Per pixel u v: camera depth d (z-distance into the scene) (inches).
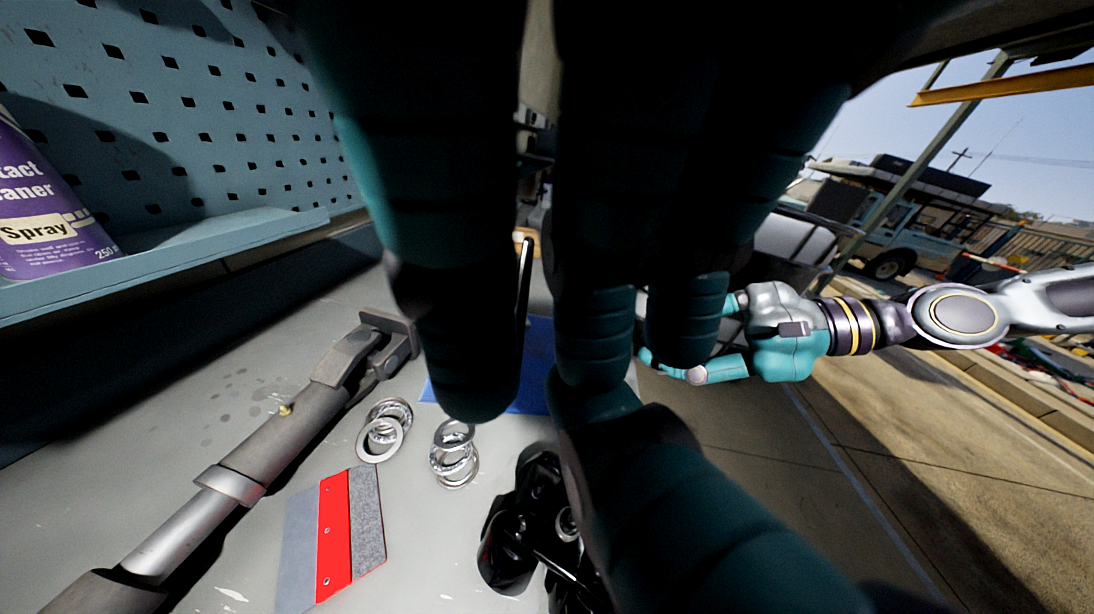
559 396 3.16
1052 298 8.23
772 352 12.33
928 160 101.64
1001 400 82.63
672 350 3.22
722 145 2.06
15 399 7.64
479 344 2.18
